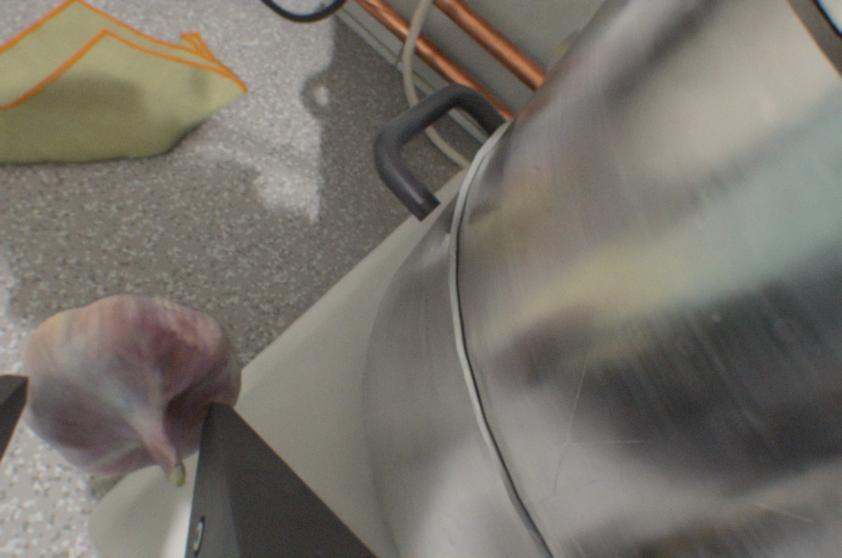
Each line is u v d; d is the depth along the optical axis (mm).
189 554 130
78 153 339
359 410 263
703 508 105
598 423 121
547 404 133
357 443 255
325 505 110
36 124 331
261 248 369
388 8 474
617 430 117
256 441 136
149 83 393
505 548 156
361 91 488
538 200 142
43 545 247
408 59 446
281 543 91
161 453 138
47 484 259
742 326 93
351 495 242
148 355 150
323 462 244
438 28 481
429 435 181
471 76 473
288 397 252
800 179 85
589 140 128
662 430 108
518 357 142
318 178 419
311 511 106
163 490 214
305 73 471
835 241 81
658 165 108
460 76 470
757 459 95
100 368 146
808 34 85
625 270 113
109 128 355
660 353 107
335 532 100
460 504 169
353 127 462
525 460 142
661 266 106
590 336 121
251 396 246
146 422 146
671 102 107
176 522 211
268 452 131
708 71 100
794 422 89
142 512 208
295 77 463
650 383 109
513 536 152
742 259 92
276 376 255
